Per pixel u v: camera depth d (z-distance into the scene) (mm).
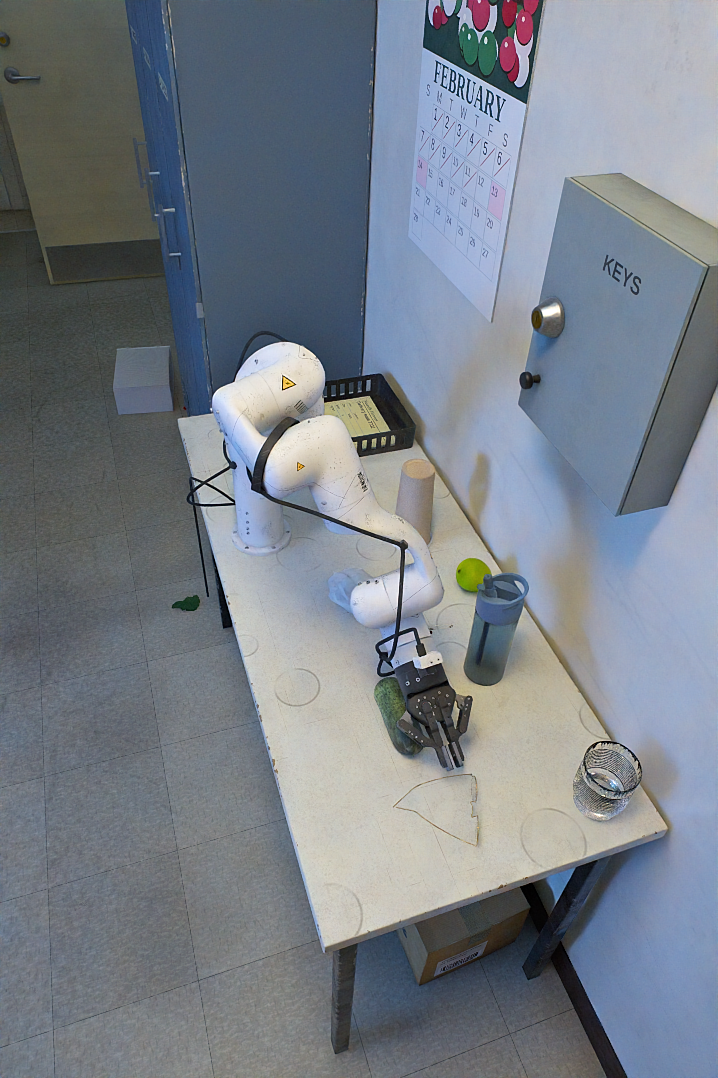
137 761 2032
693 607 1007
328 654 1365
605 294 921
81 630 2356
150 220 3999
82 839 1871
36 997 1616
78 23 3357
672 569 1033
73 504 2789
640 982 1342
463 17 1262
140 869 1822
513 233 1256
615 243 885
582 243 945
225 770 2022
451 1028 1599
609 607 1201
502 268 1314
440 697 1168
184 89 1581
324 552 1558
